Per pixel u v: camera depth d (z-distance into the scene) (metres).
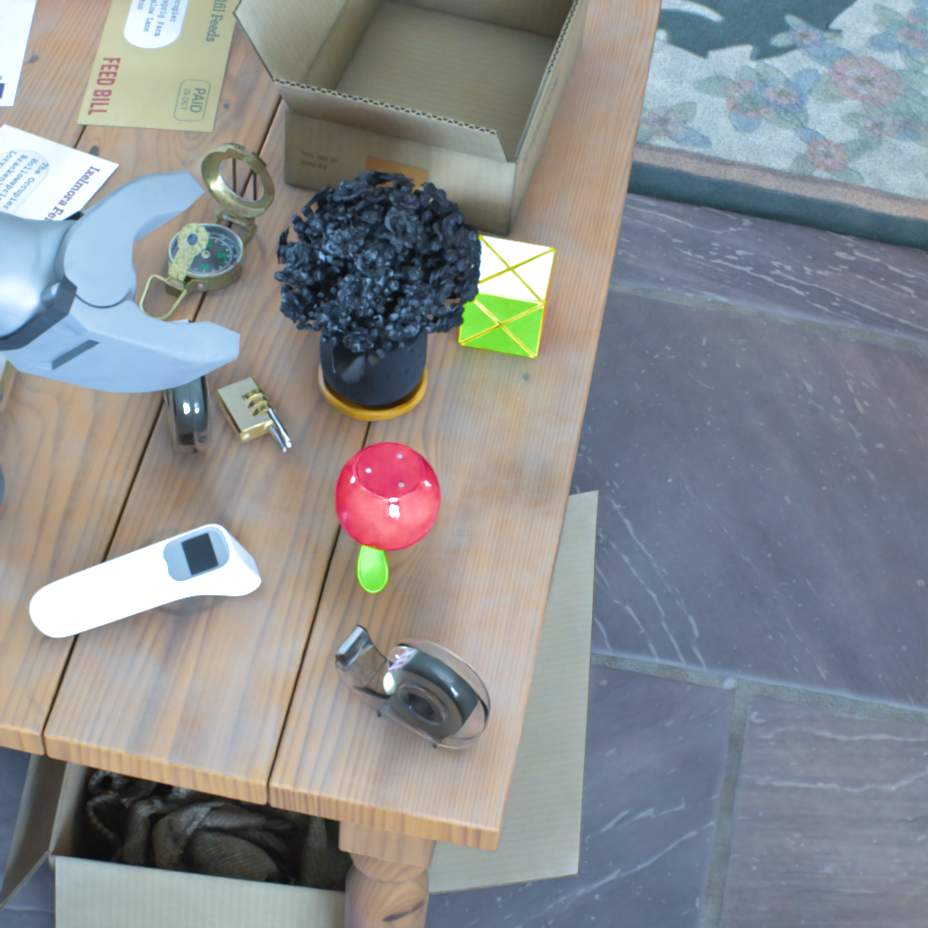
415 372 1.346
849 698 2.146
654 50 2.818
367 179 1.287
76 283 1.031
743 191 2.637
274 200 1.498
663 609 2.202
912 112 2.777
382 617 1.261
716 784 2.061
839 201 2.640
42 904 1.912
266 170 1.415
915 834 2.036
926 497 2.335
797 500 2.318
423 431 1.362
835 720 2.124
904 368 2.468
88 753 1.191
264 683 1.223
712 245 2.583
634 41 1.655
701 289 2.528
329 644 1.245
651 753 2.081
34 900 1.914
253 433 1.341
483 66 1.611
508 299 1.371
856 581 2.247
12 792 1.991
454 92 1.587
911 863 2.013
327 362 1.342
